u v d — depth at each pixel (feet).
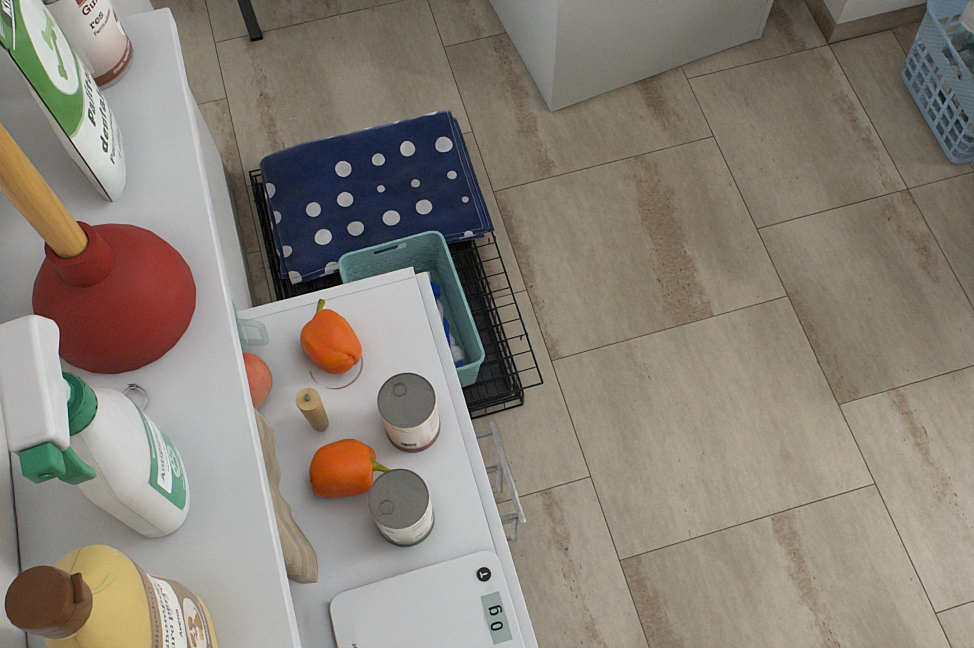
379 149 7.847
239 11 8.994
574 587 6.839
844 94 8.581
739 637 6.696
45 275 2.249
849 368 7.512
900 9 8.661
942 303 7.738
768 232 8.010
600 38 7.876
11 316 2.426
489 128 8.446
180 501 2.149
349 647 3.924
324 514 4.207
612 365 7.530
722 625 6.730
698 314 7.706
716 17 8.283
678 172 8.253
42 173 2.599
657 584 6.846
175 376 2.358
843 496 7.099
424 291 4.734
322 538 4.165
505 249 7.954
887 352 7.566
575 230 8.025
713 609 6.774
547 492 7.120
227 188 7.911
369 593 4.011
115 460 1.872
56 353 1.714
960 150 8.100
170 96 2.701
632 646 6.675
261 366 4.280
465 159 7.883
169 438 2.293
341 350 4.289
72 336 2.253
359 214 7.644
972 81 7.582
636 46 8.174
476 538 4.162
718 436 7.291
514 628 3.952
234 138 8.413
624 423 7.336
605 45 7.985
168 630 1.793
